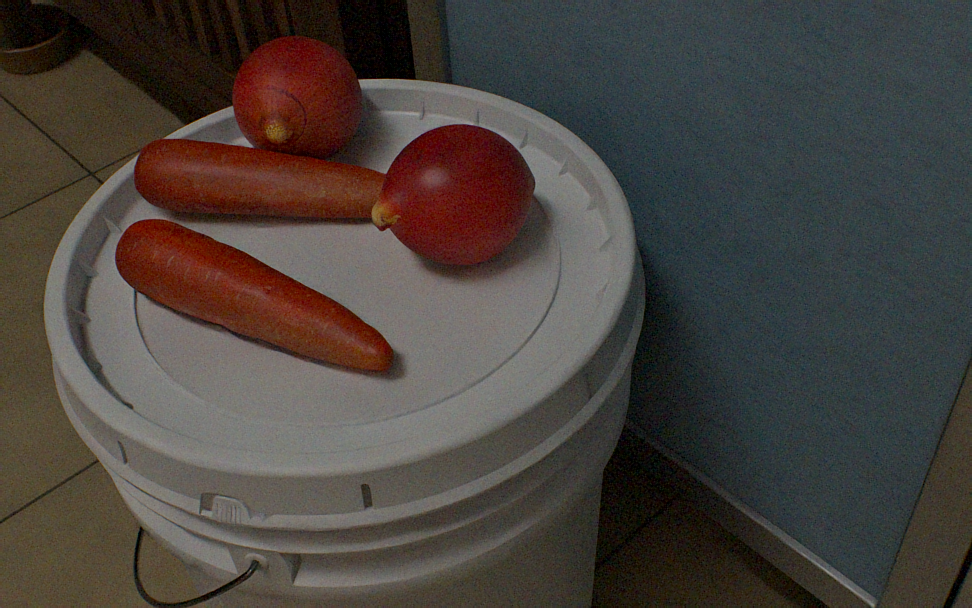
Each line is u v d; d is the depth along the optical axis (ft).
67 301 1.793
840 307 1.955
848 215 1.827
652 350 2.475
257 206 1.926
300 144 1.945
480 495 1.672
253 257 1.765
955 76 1.548
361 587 1.718
